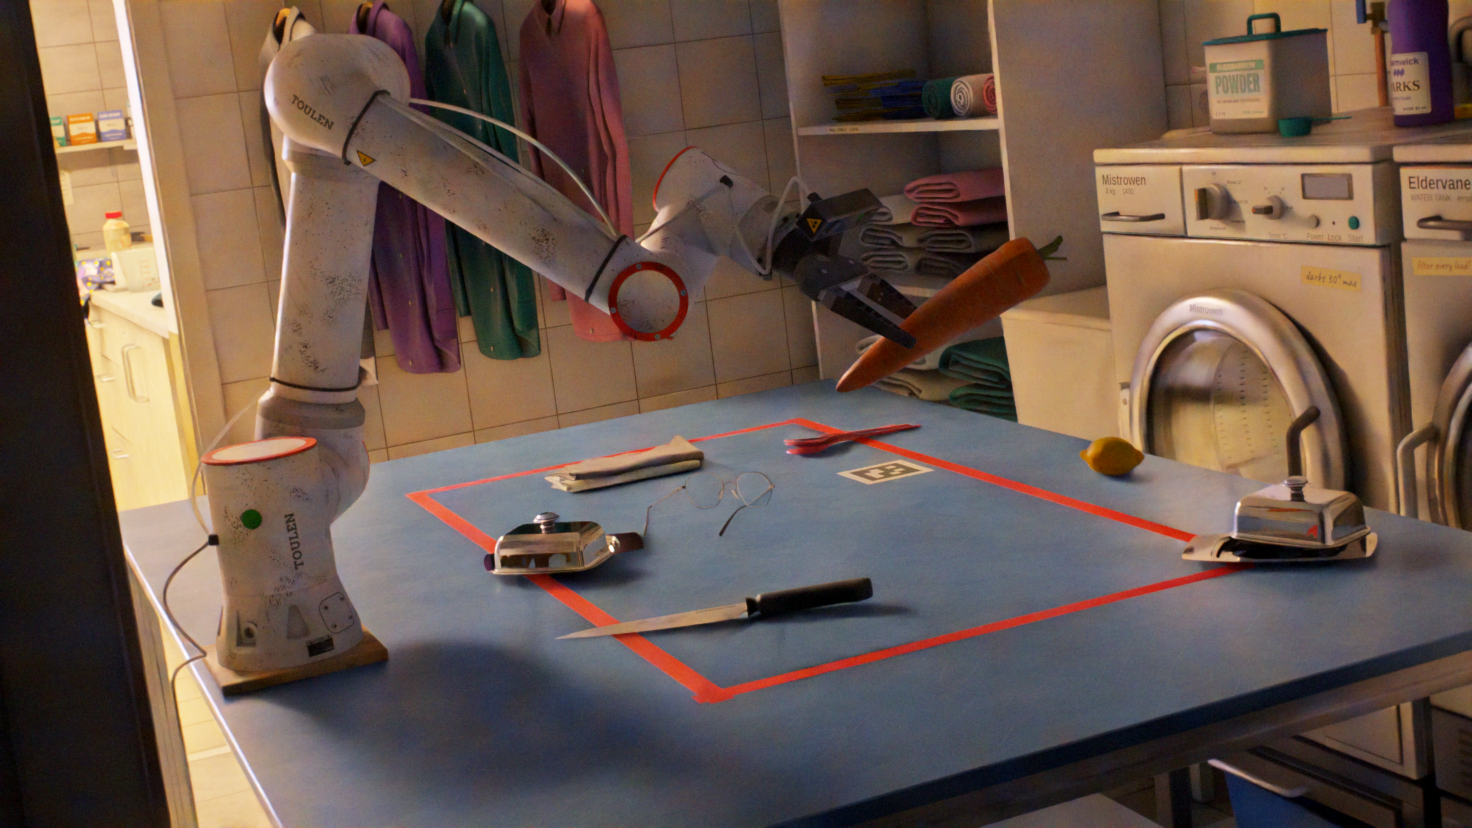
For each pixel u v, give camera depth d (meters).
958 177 4.051
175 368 4.201
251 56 4.111
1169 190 2.837
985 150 4.429
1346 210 2.516
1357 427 2.573
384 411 4.306
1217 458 2.958
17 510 0.945
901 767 1.544
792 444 2.779
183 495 4.857
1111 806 2.154
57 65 8.378
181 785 2.994
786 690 1.763
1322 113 2.922
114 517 0.976
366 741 1.759
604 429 3.166
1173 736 1.606
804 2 4.422
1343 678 1.657
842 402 3.157
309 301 2.084
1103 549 2.105
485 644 2.021
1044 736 1.574
